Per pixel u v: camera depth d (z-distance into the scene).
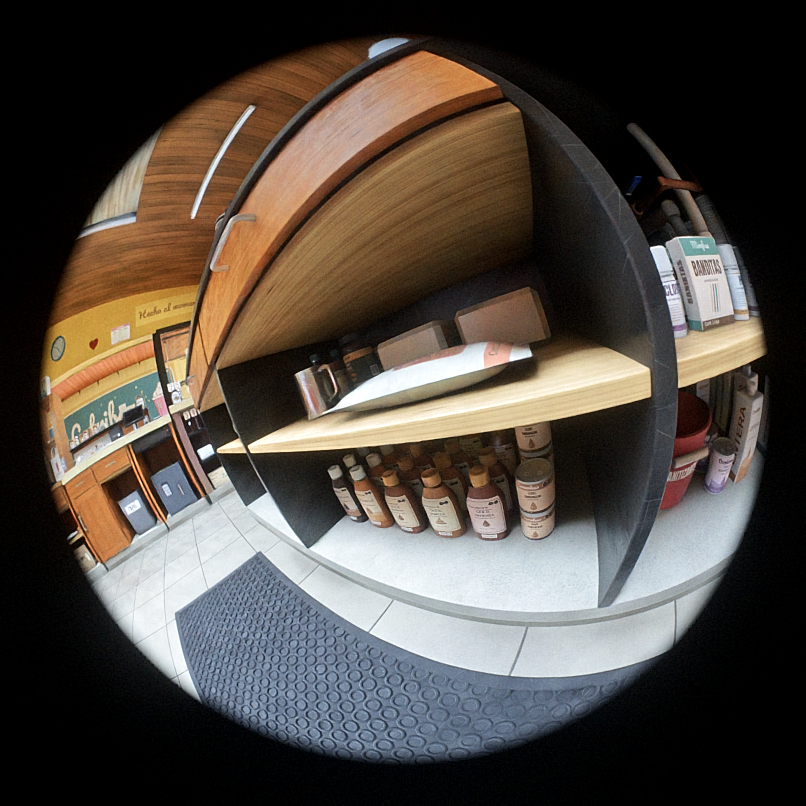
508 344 0.250
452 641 0.266
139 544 0.644
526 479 0.347
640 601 0.102
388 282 0.452
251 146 0.645
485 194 0.192
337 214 0.174
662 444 0.090
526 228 0.309
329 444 0.288
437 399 0.251
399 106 0.073
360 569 0.453
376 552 0.504
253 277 0.239
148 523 0.850
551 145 0.064
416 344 0.451
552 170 0.095
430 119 0.081
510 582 0.294
